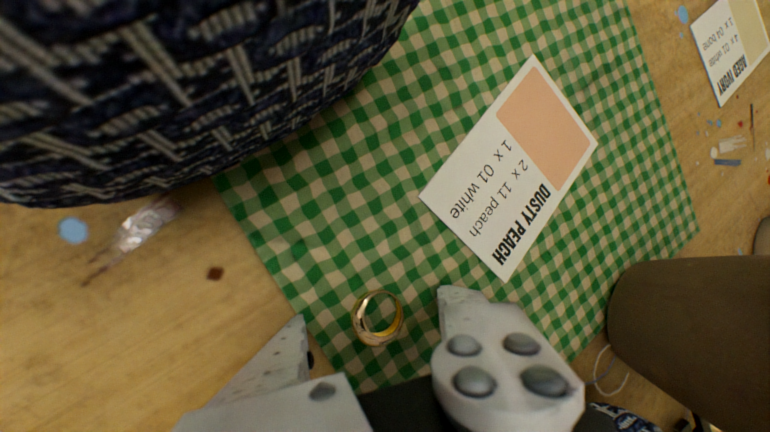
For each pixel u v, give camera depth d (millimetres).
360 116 119
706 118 205
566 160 157
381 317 125
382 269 125
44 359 90
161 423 101
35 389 90
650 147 182
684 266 145
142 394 99
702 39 201
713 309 121
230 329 108
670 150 189
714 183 210
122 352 97
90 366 94
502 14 144
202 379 105
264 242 110
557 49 155
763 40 230
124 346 97
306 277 115
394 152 126
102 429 95
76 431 93
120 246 96
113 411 96
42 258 90
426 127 131
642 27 181
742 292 117
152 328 100
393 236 126
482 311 66
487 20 141
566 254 160
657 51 186
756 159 228
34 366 90
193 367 104
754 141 228
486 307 68
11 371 88
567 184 157
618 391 177
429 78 131
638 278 159
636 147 178
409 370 130
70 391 93
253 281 110
